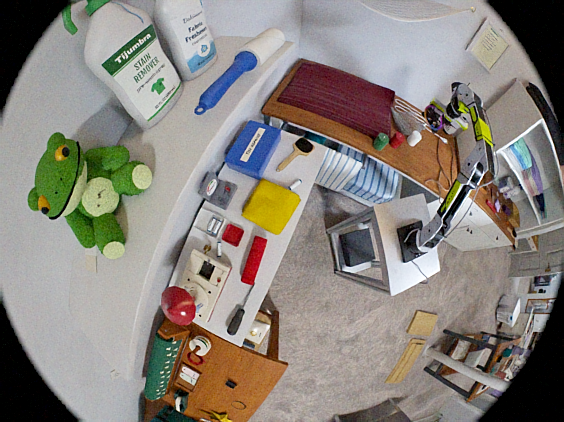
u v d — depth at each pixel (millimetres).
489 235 727
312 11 520
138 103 169
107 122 181
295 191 612
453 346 829
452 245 1245
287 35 582
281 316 1235
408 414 732
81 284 158
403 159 668
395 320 1180
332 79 750
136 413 280
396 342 1118
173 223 197
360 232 1138
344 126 704
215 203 593
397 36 455
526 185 291
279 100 730
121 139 220
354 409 909
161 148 210
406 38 436
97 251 174
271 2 339
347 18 493
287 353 1148
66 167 76
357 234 1135
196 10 135
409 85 677
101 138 183
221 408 433
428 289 1229
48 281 102
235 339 491
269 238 575
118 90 132
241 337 493
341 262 1189
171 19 121
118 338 142
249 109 665
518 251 936
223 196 598
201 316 469
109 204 161
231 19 282
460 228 936
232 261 558
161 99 198
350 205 1440
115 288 162
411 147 685
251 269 515
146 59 133
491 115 375
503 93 237
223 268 509
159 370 382
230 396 460
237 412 429
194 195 566
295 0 426
